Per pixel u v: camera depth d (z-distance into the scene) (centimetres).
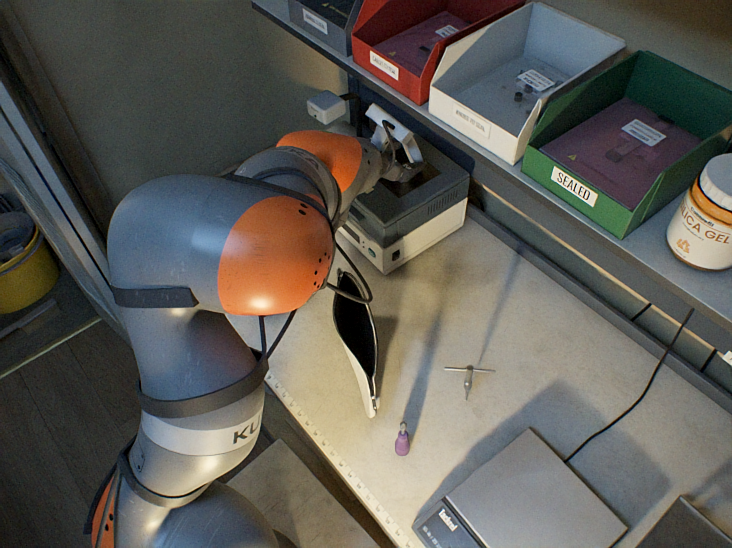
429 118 91.7
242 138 218.1
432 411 110.4
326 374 115.9
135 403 209.7
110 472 69.0
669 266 72.2
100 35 162.3
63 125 169.1
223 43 188.9
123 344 225.2
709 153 76.2
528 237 140.4
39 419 206.8
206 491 73.7
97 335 228.2
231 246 53.7
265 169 70.6
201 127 203.1
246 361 64.9
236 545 69.8
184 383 60.2
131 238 56.1
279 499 114.3
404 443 100.9
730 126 74.6
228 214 54.5
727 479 100.8
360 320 113.1
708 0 81.4
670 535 87.8
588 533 92.1
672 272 71.6
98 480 192.7
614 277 124.7
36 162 143.7
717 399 108.6
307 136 90.4
